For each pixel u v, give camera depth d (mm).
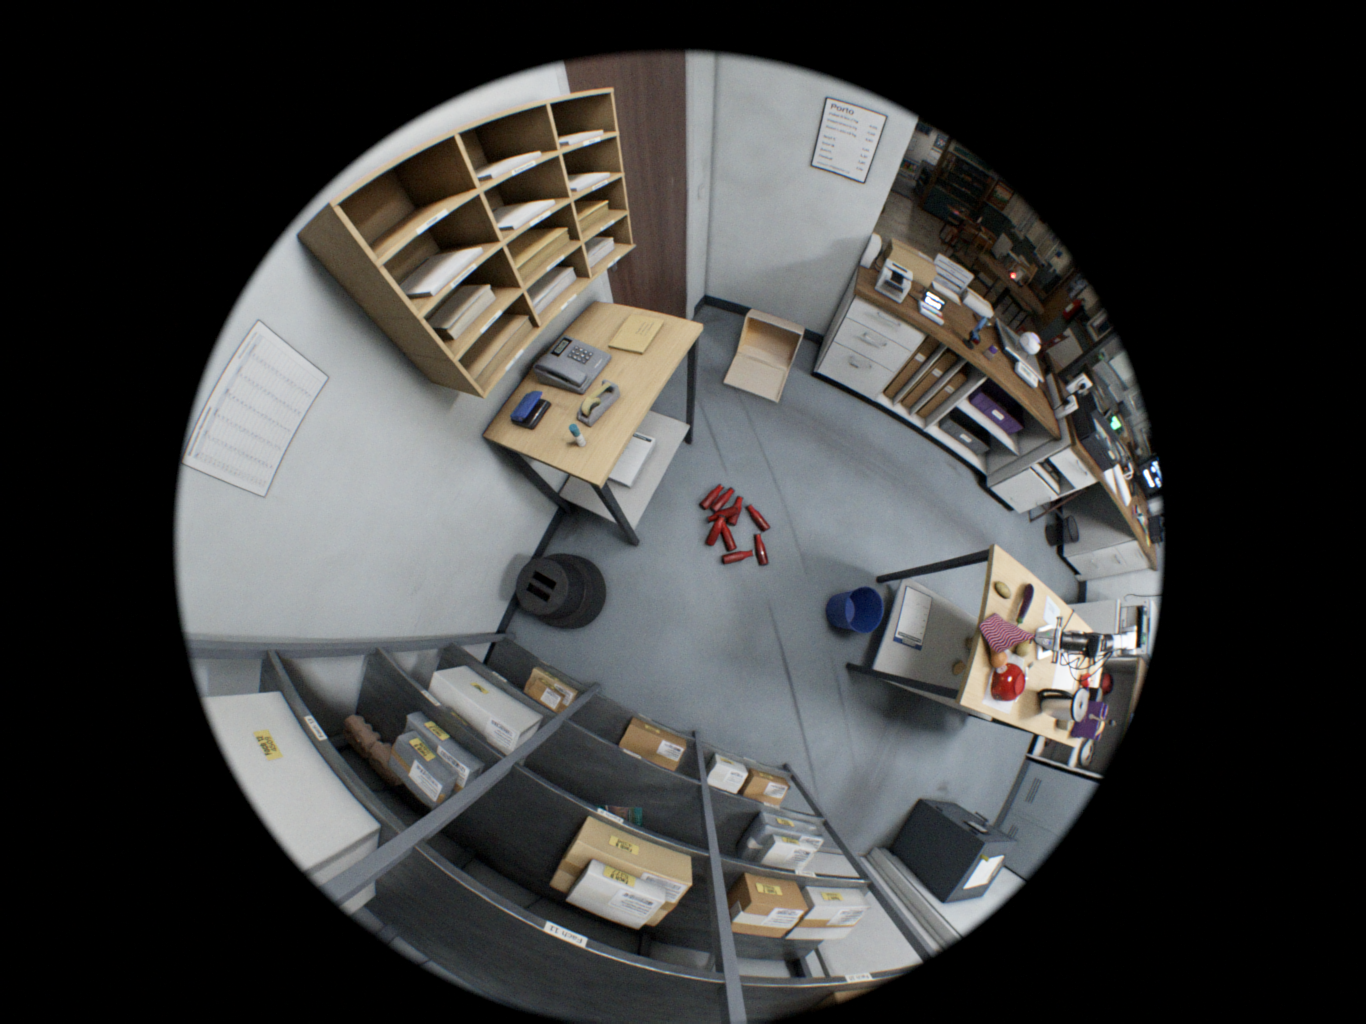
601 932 452
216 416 157
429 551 907
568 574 1343
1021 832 787
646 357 968
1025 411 1275
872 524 1724
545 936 215
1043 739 1147
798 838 770
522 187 414
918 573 1264
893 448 1841
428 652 1048
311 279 216
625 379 947
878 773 1366
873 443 1851
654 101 466
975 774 1258
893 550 1682
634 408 918
